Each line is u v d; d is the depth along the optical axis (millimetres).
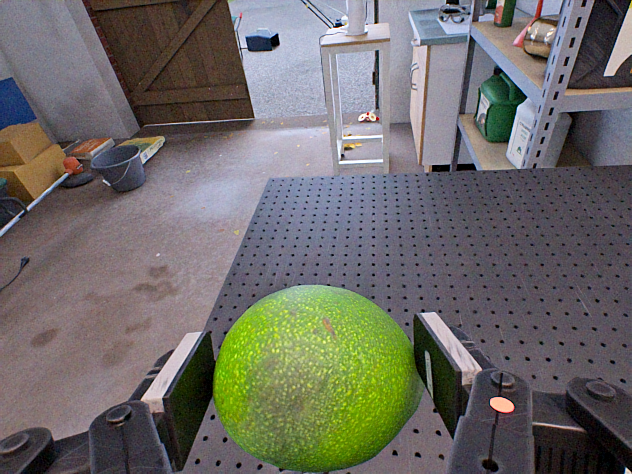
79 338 1615
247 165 2747
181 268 1909
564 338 487
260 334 104
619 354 461
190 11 2936
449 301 555
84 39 2931
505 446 59
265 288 618
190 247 2040
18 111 3107
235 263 676
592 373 446
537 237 643
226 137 3207
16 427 1323
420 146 2101
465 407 89
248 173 2647
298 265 653
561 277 568
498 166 1402
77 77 3125
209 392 118
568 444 75
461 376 90
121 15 3017
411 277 601
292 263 659
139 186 2664
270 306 113
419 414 431
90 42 2992
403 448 404
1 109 2976
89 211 2468
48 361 1536
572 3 735
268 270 652
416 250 651
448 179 820
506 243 640
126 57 3236
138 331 1610
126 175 2530
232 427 103
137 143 3064
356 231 711
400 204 765
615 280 552
